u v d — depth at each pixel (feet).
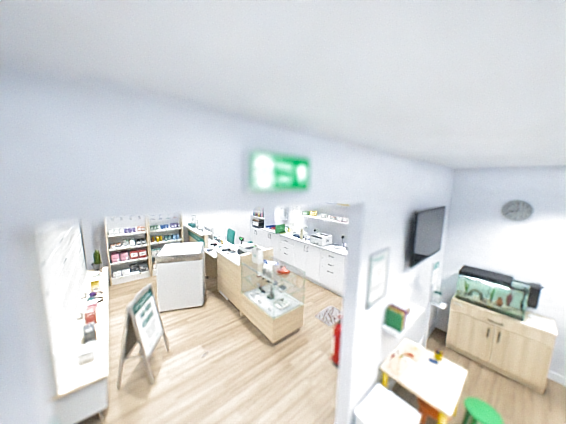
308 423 6.400
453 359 8.882
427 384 5.997
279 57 1.408
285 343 9.581
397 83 1.733
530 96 1.928
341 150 4.113
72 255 9.911
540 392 7.495
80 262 11.616
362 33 1.170
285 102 2.189
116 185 1.973
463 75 1.588
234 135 2.662
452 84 1.731
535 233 8.120
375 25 1.109
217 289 14.276
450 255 10.228
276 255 18.551
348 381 5.638
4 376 1.668
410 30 1.140
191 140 2.345
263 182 2.861
